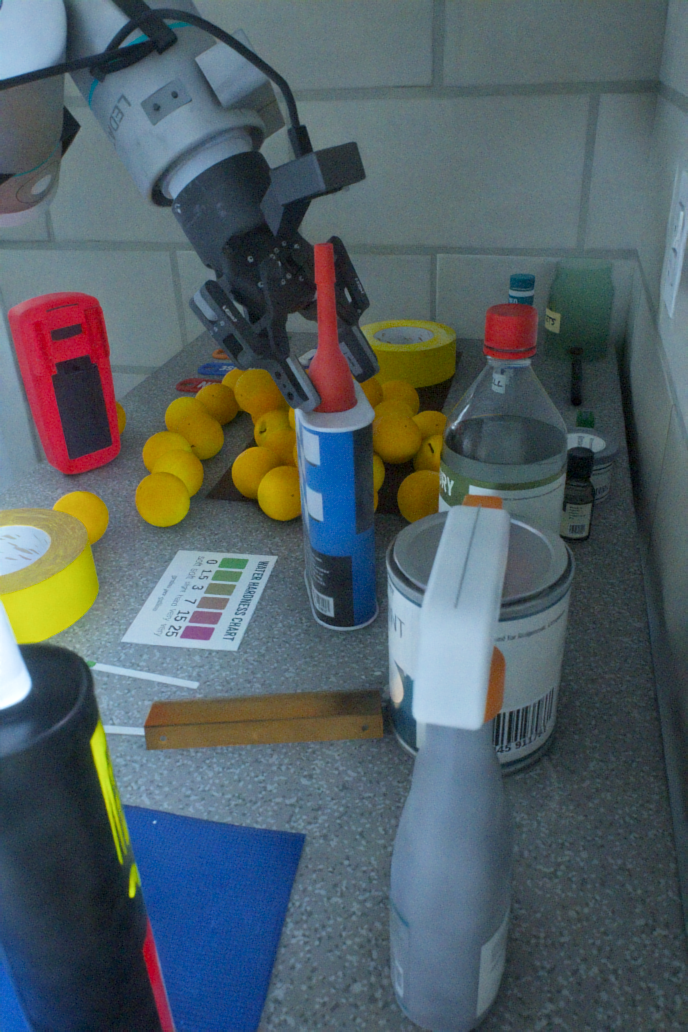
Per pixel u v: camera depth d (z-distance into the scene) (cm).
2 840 24.2
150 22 52.8
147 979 30.5
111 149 124.3
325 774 50.9
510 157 112.4
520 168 112.8
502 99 109.3
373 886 44.1
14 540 69.9
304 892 43.9
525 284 111.4
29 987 27.9
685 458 61.7
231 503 81.5
